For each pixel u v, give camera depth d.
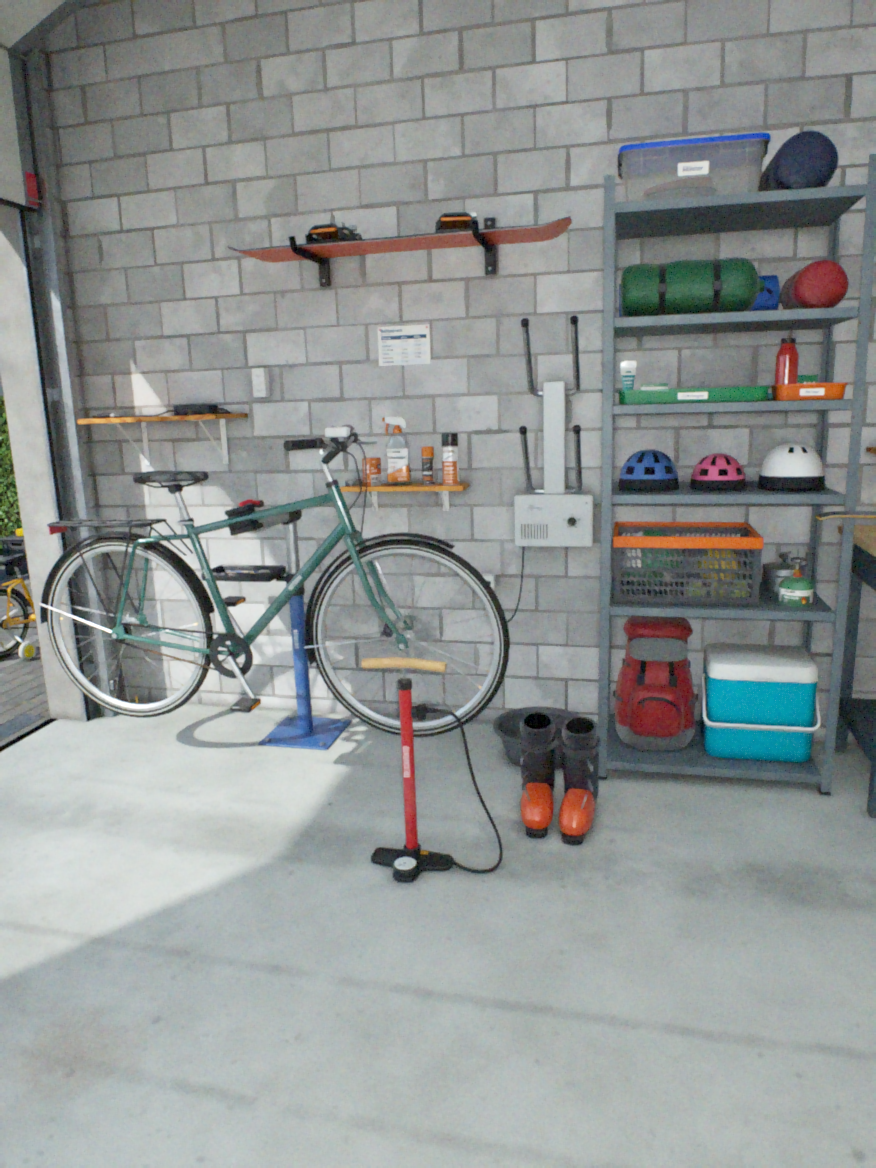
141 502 3.493
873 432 2.764
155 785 2.865
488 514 3.148
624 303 2.470
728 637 3.040
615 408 2.518
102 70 3.102
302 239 3.072
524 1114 1.481
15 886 2.260
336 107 2.932
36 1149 1.428
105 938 2.025
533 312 2.939
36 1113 1.505
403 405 3.128
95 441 3.480
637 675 2.788
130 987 1.846
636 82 2.688
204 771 2.967
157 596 3.582
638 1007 1.739
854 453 2.384
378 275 3.037
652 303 2.447
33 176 3.014
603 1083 1.544
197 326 3.250
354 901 2.155
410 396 3.115
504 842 2.425
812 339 2.743
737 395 2.444
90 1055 1.646
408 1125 1.466
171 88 3.055
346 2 2.842
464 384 3.055
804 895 2.109
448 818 2.577
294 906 2.141
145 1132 1.462
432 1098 1.523
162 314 3.273
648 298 2.439
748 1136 1.415
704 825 2.479
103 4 3.043
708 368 2.842
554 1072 1.575
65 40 3.108
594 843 2.402
